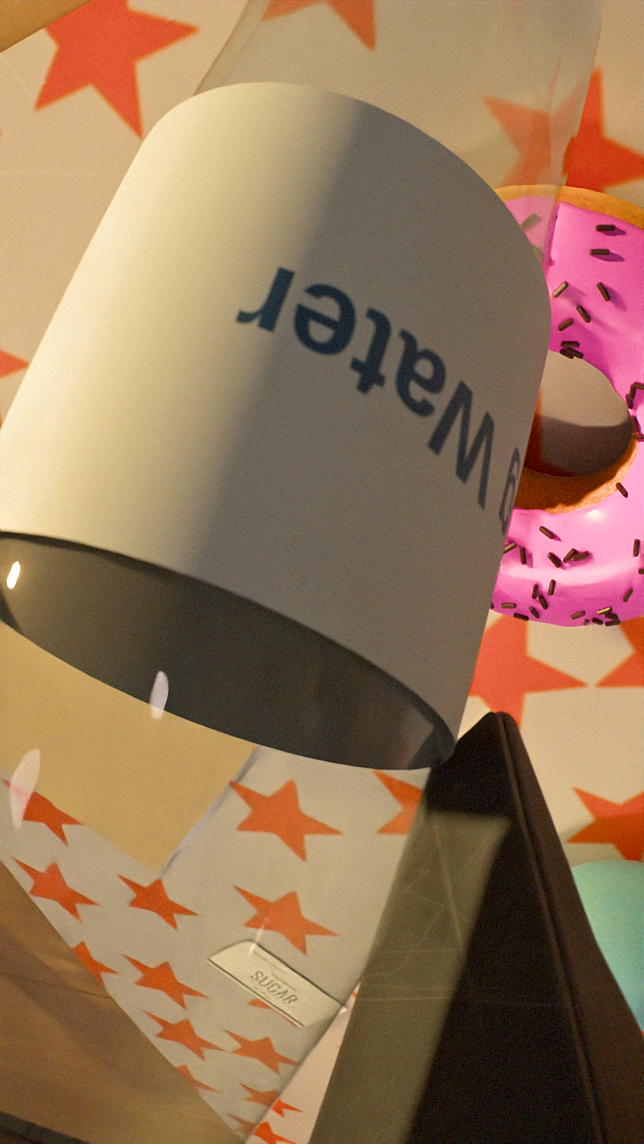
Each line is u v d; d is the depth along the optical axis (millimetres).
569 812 322
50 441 80
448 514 89
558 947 87
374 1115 98
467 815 105
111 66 229
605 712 291
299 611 77
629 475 213
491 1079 87
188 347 80
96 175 250
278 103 90
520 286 101
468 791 106
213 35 215
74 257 268
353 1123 101
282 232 84
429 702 88
